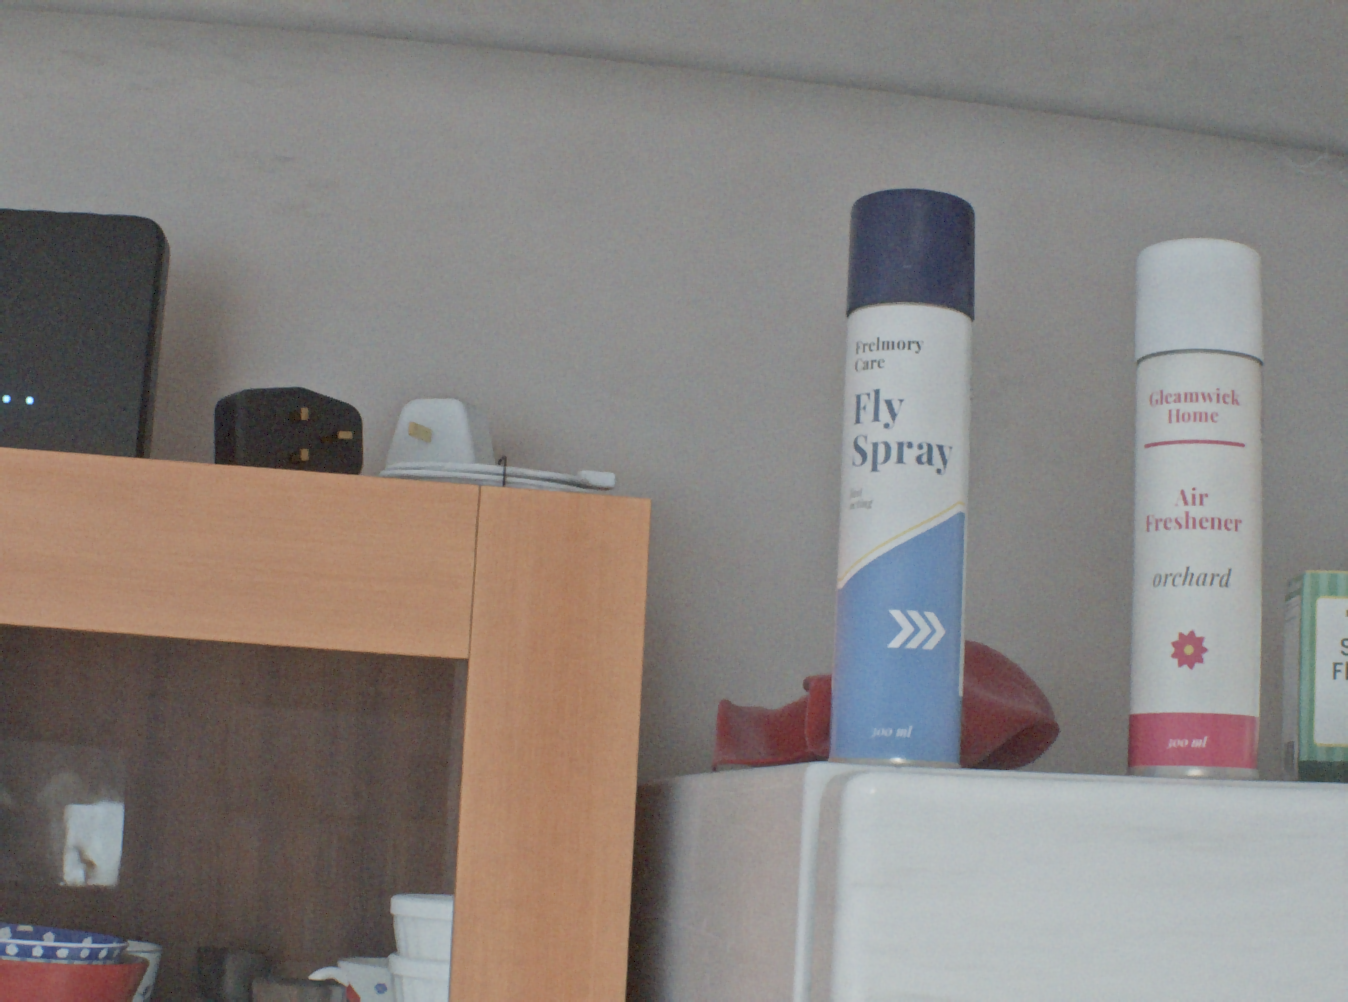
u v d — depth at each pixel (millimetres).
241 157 1415
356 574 1050
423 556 1058
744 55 1448
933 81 1476
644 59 1466
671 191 1464
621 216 1455
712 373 1450
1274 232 1542
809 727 1057
